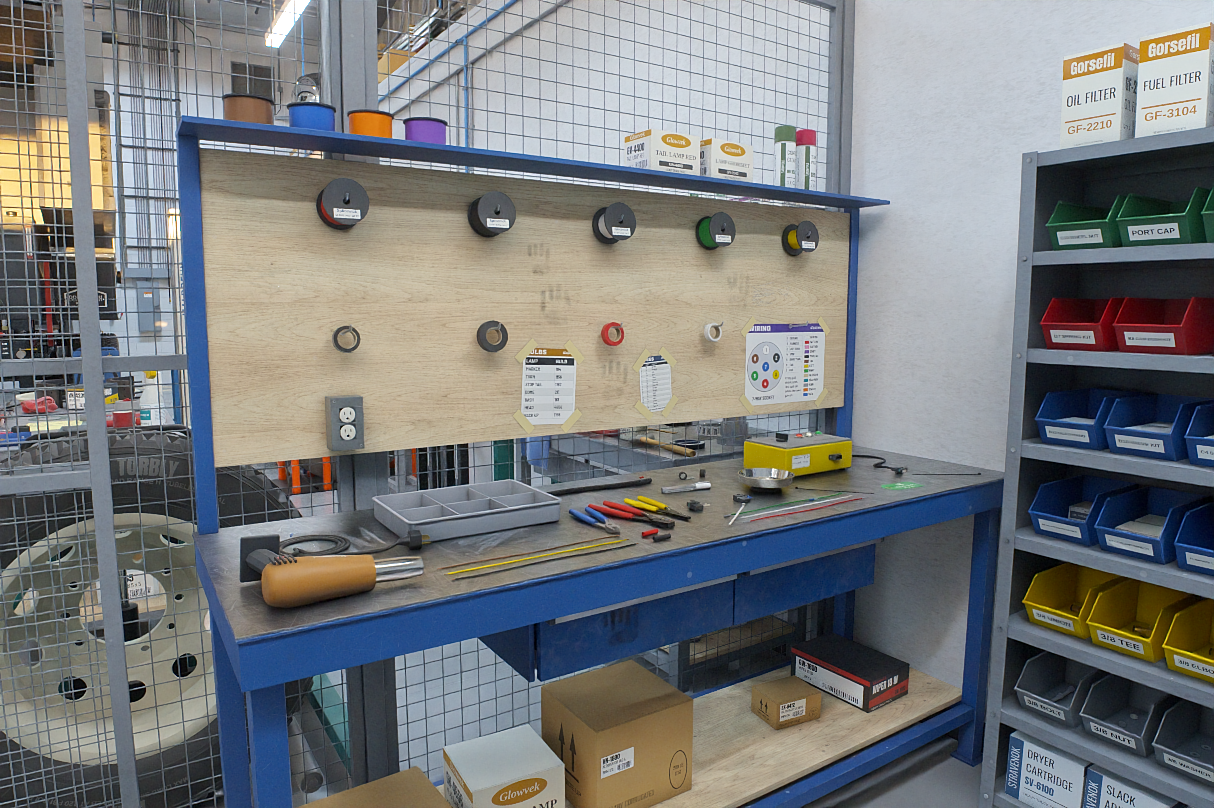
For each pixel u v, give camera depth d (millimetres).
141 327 13947
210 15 13966
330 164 1689
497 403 1967
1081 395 2021
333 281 1718
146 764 1972
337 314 1730
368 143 1623
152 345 14175
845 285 2639
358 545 1551
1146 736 1747
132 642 2171
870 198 2473
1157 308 1854
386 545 1552
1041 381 2000
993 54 2226
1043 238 1940
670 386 2264
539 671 1492
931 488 2056
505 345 1916
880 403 2644
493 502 1752
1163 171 1864
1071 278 2037
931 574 2514
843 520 1818
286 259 1659
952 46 2332
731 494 1992
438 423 1886
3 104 7880
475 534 1623
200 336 1574
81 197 1422
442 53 5595
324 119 1585
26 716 1859
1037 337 1968
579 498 1949
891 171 2547
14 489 1412
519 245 1958
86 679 2088
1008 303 2243
